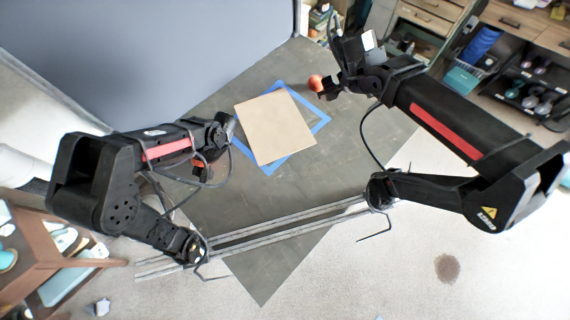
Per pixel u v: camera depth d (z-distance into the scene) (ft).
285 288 4.471
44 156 3.587
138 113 2.328
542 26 4.635
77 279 4.049
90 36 1.664
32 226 3.520
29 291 3.257
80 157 0.997
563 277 4.399
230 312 4.330
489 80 6.497
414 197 1.473
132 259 4.787
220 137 1.688
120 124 2.263
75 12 1.528
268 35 2.956
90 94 1.903
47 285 4.013
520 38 5.522
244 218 2.212
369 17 7.238
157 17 1.901
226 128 1.854
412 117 1.177
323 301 4.358
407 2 5.906
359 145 2.512
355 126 2.619
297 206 2.245
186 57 2.319
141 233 1.180
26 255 3.070
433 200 1.319
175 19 2.013
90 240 4.453
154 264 4.732
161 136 1.161
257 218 2.208
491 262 4.549
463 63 5.997
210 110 2.783
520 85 5.937
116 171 0.884
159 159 1.182
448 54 6.839
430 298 4.323
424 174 1.488
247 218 2.211
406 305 4.288
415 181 1.334
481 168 0.954
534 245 4.656
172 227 1.440
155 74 2.198
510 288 4.350
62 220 4.249
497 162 0.881
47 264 3.218
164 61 2.181
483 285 4.386
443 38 6.669
